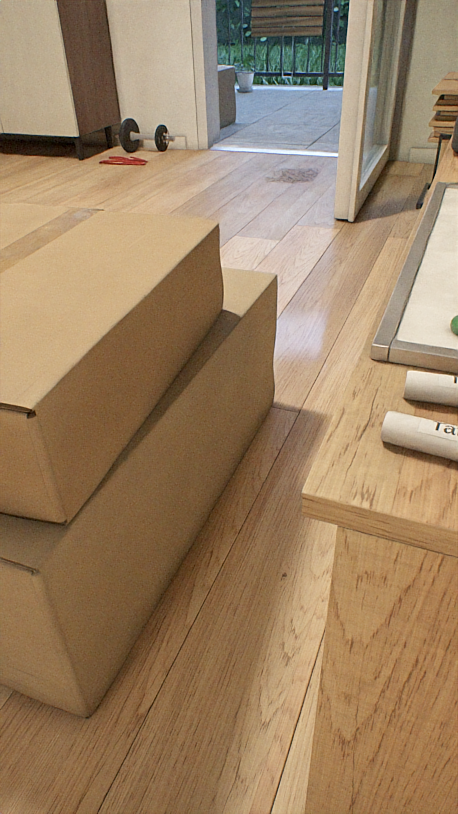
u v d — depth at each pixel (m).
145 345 0.615
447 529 0.272
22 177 2.635
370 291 1.534
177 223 0.781
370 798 0.454
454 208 0.630
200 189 2.381
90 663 0.615
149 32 2.751
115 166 2.747
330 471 0.305
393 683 0.356
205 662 0.699
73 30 2.569
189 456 0.761
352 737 0.412
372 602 0.321
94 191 2.405
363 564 0.307
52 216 0.820
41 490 0.492
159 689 0.675
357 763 0.430
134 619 0.705
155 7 2.680
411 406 0.350
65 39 2.534
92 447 0.544
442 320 0.422
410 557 0.291
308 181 2.428
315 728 0.425
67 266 0.667
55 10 2.447
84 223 0.795
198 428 0.771
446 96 1.546
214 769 0.603
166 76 2.835
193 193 2.336
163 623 0.744
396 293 0.452
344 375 1.206
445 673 0.332
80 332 0.534
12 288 0.622
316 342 1.324
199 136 2.944
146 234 0.749
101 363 0.535
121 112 3.023
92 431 0.540
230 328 0.824
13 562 0.498
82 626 0.583
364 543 0.297
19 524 0.528
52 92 2.659
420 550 0.285
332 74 4.505
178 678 0.684
